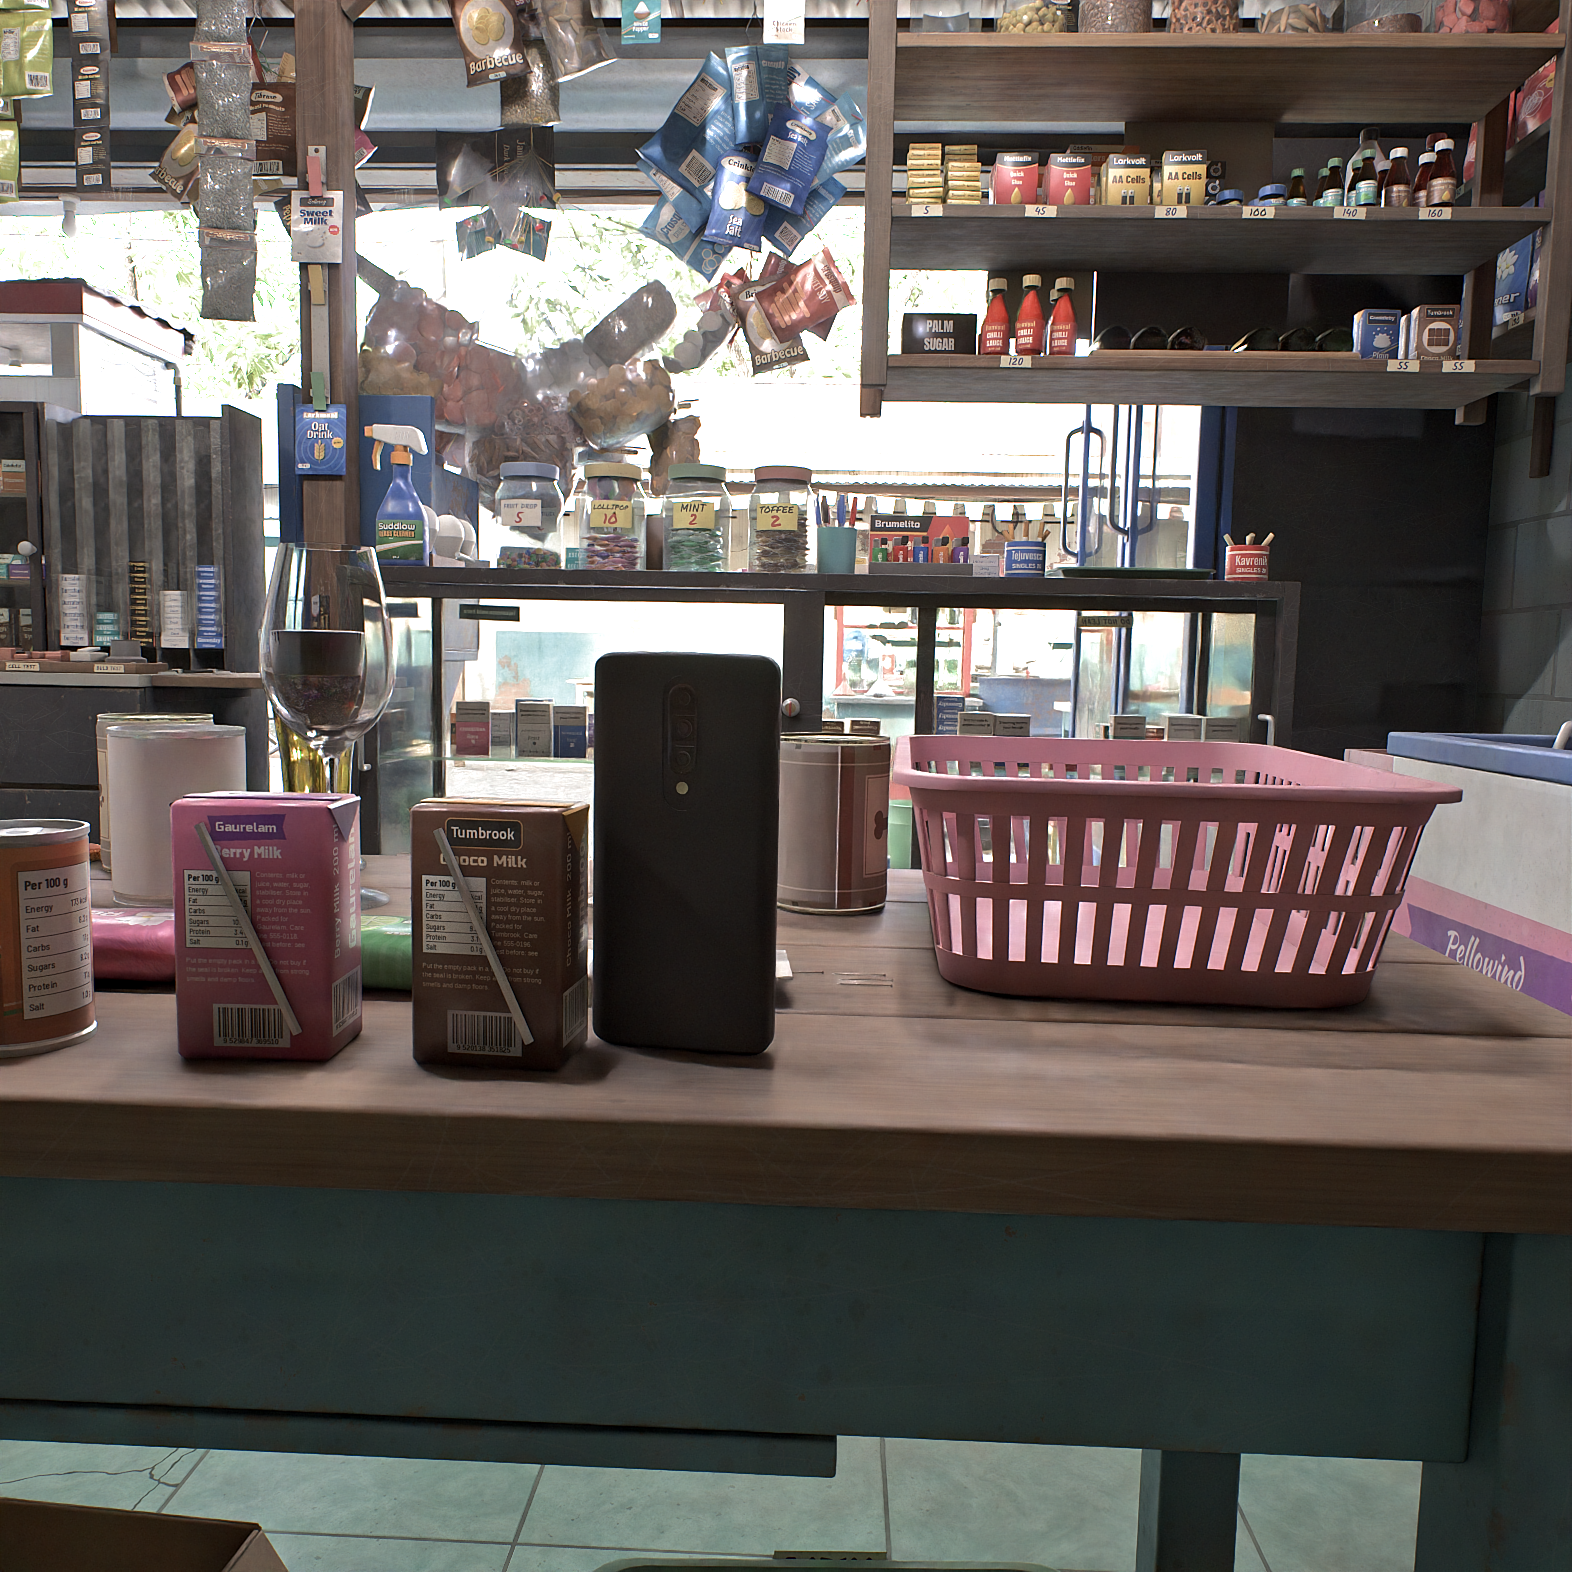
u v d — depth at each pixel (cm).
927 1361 50.0
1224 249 209.7
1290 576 265.2
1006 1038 54.6
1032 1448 151.8
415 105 355.2
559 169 377.9
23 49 209.3
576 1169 44.7
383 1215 50.4
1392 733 177.8
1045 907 82.4
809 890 80.1
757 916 50.6
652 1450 50.9
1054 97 211.4
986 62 199.6
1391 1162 43.4
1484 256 210.5
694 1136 44.4
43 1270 51.2
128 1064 48.8
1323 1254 48.9
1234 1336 49.4
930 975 65.4
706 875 50.8
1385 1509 142.0
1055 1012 58.8
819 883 79.9
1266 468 263.2
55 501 234.0
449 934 48.7
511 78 256.6
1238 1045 54.2
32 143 383.6
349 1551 132.0
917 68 202.1
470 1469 145.7
